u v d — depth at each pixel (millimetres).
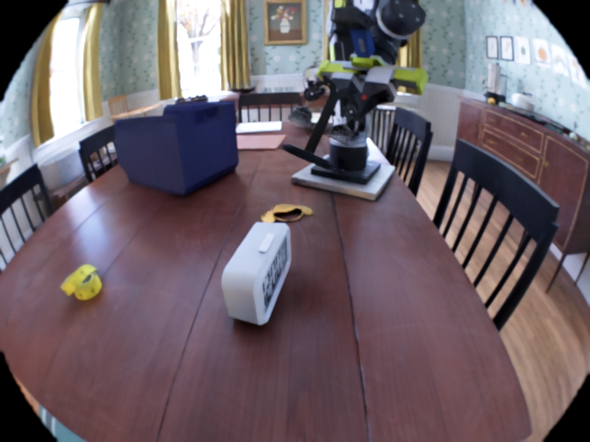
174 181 642
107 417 198
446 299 358
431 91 2966
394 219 550
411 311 345
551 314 1117
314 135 415
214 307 357
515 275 1453
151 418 212
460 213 2157
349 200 622
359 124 625
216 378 266
